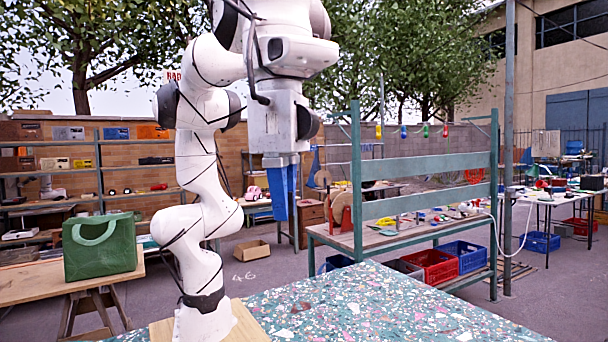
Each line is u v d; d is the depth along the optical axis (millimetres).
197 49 593
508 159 2651
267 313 1009
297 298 1101
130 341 885
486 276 2583
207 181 830
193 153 808
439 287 2339
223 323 874
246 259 3742
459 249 2912
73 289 1520
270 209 3785
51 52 7300
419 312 983
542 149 7906
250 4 345
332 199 2310
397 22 9504
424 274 2321
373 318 959
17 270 1776
